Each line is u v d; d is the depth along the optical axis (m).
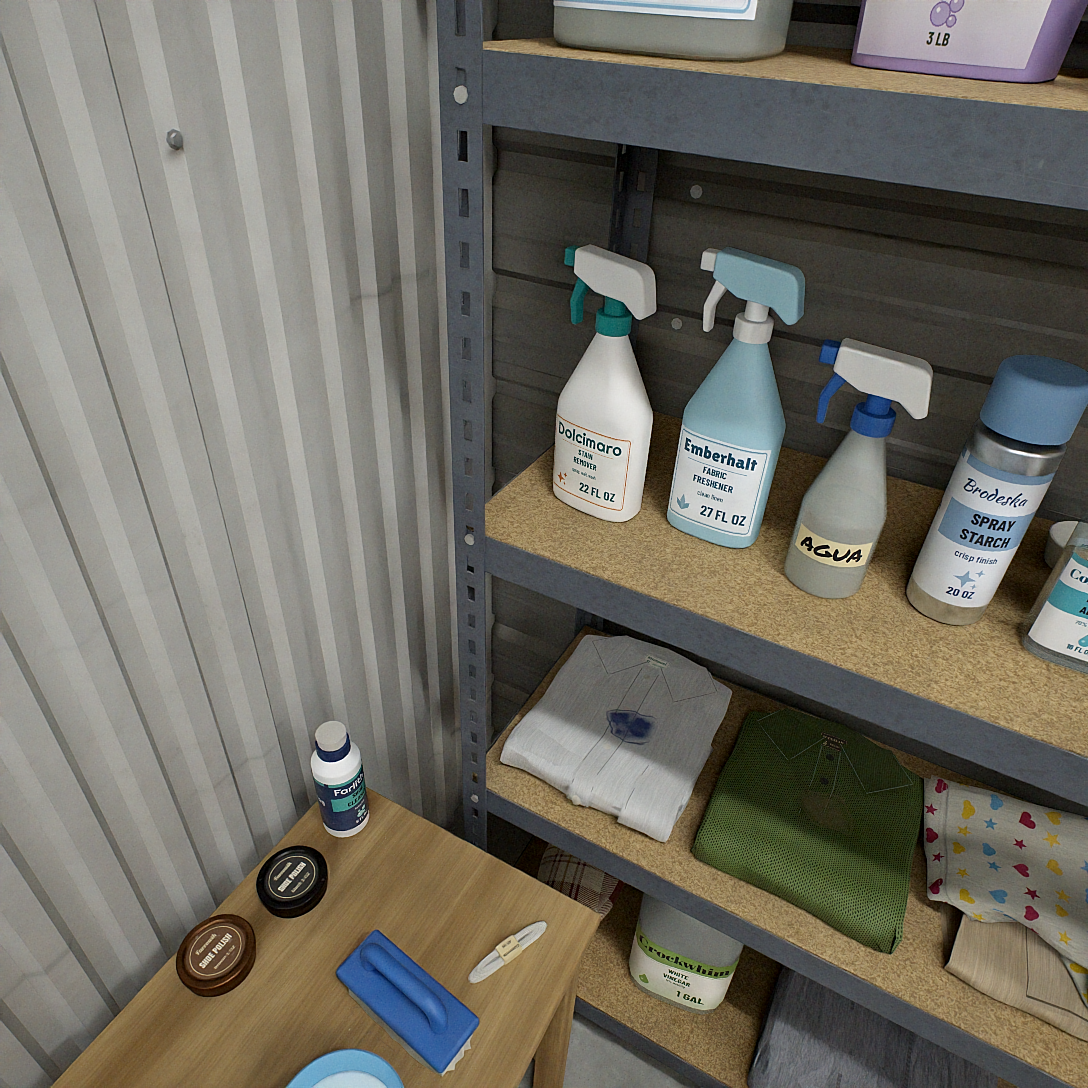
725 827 0.908
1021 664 0.638
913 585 0.687
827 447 0.923
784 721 1.043
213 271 0.633
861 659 0.634
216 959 0.796
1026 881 0.850
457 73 0.528
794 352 0.903
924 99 0.413
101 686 0.666
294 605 0.865
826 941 0.847
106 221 0.549
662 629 0.698
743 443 0.683
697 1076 1.104
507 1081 0.743
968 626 0.674
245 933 0.818
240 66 0.597
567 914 0.878
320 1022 0.776
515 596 1.325
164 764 0.782
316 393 0.806
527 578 0.749
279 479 0.798
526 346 1.054
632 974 1.167
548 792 0.984
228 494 0.743
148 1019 0.771
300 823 0.954
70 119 0.510
